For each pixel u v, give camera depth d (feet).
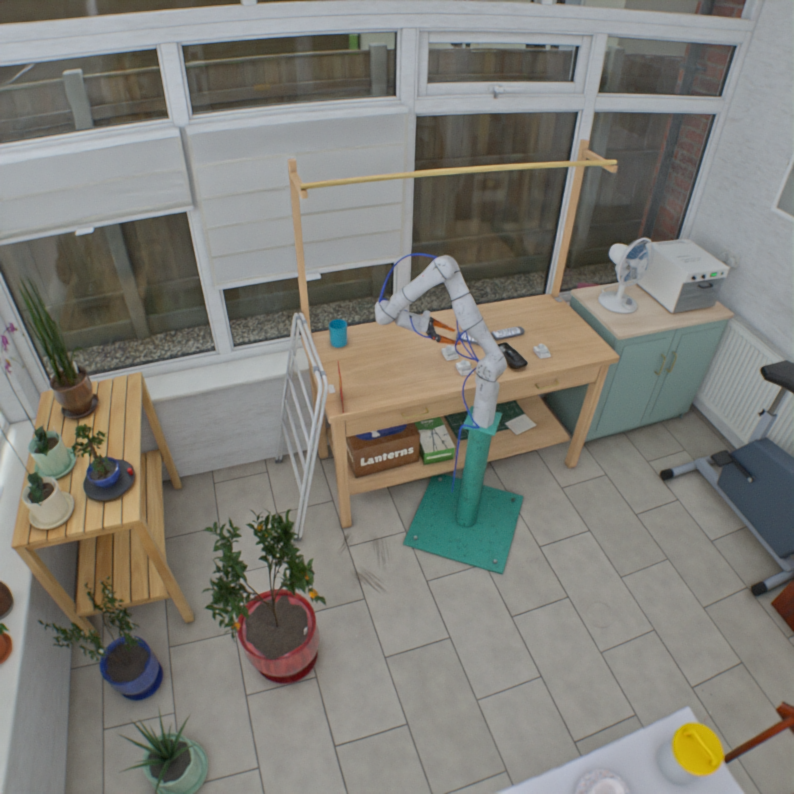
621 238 16.085
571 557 8.865
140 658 6.838
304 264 7.870
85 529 6.038
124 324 12.820
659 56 12.540
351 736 6.774
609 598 8.295
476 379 7.351
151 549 6.603
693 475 10.180
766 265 9.168
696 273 8.869
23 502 6.273
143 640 6.957
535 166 7.151
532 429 10.172
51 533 5.966
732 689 7.134
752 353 9.541
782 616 7.902
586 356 8.518
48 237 10.972
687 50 9.575
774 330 9.300
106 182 6.709
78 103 9.428
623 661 7.524
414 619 8.056
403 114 7.415
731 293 10.090
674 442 10.835
